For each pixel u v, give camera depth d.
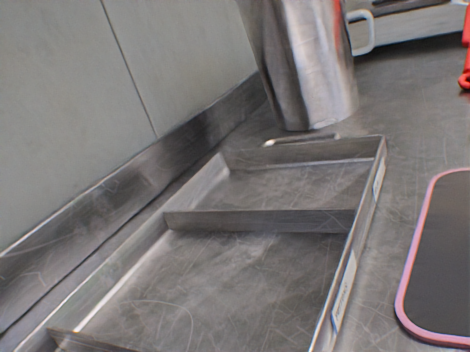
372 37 0.822
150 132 0.568
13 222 0.398
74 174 0.462
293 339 0.238
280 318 0.256
